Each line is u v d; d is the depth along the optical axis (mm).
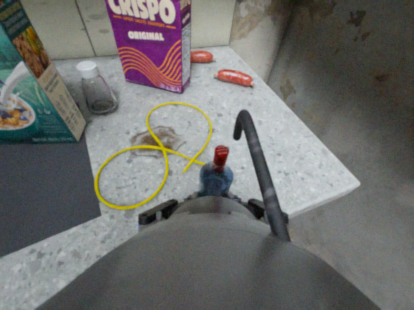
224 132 419
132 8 367
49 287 229
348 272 744
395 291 589
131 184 324
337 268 791
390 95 491
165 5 345
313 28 644
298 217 951
